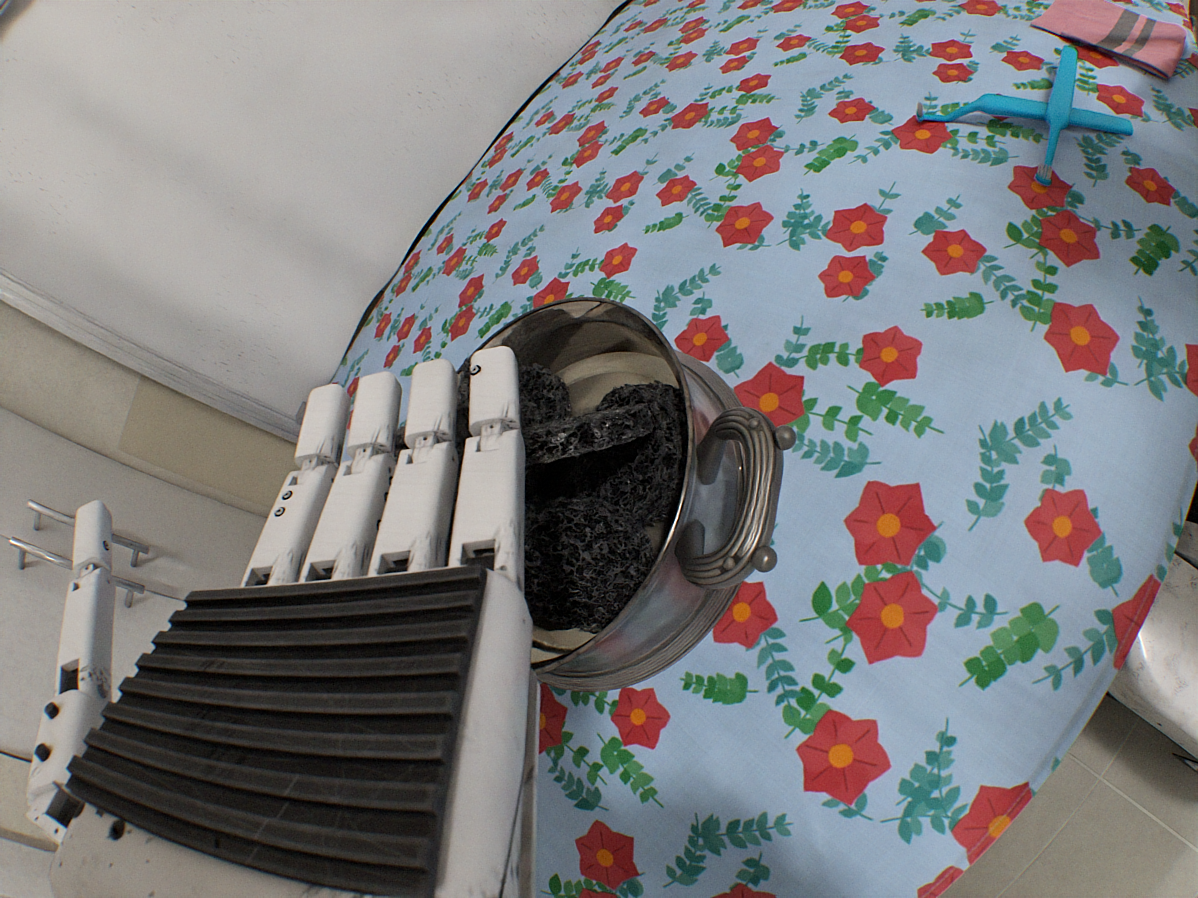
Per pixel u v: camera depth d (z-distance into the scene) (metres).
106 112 0.318
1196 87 0.102
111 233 0.400
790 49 0.365
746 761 0.202
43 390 0.460
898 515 0.204
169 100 0.376
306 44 0.448
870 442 0.224
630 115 0.473
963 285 0.214
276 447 0.800
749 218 0.320
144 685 0.057
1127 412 0.143
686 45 0.476
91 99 0.291
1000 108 0.203
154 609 0.447
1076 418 0.161
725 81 0.401
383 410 0.144
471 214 0.607
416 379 0.148
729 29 0.440
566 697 0.273
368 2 0.469
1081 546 0.145
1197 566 0.265
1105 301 0.159
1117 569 0.130
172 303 0.503
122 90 0.317
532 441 0.196
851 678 0.190
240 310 0.573
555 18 0.621
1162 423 0.129
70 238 0.357
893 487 0.210
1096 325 0.161
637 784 0.227
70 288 0.393
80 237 0.367
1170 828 0.262
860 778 0.169
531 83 0.682
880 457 0.218
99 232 0.386
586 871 0.218
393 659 0.064
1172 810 0.278
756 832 0.183
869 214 0.263
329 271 0.654
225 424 0.720
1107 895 0.284
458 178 0.687
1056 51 0.191
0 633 0.218
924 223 0.238
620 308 0.261
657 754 0.228
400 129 0.596
